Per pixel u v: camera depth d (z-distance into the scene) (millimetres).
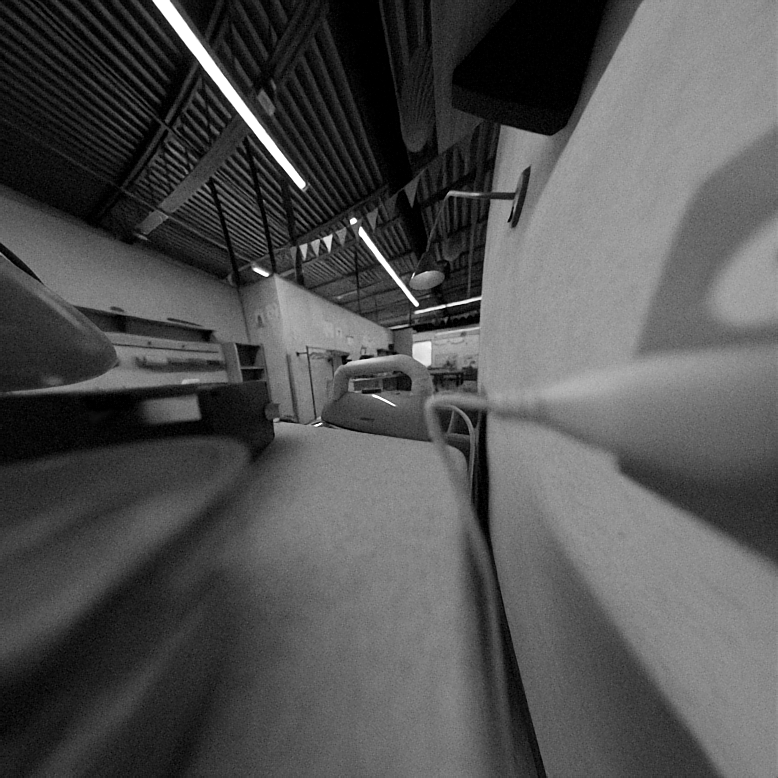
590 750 275
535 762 532
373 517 118
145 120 2557
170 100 2346
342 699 62
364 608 77
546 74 317
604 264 187
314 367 3133
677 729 160
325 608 79
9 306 318
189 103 2310
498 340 668
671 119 161
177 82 2239
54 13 2105
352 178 2902
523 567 414
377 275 5508
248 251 4379
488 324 982
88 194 3467
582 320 206
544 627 343
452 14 324
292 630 75
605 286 181
